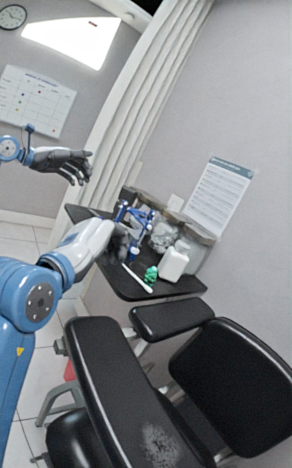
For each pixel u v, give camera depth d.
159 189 1.024
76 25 1.430
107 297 1.245
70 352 0.301
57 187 2.361
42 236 2.309
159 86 1.011
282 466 0.281
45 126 1.920
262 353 0.427
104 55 1.739
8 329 0.173
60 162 0.657
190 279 0.740
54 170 0.681
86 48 1.614
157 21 0.806
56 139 2.064
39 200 2.322
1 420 0.146
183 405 0.657
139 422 0.217
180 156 0.940
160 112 1.116
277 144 0.583
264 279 0.581
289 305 0.500
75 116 2.032
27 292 0.191
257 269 0.605
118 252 0.450
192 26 0.891
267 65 0.592
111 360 0.306
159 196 1.017
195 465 0.162
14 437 0.556
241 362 0.454
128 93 0.999
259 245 0.612
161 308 0.527
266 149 0.616
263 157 0.625
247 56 0.663
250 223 0.647
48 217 2.494
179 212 0.905
